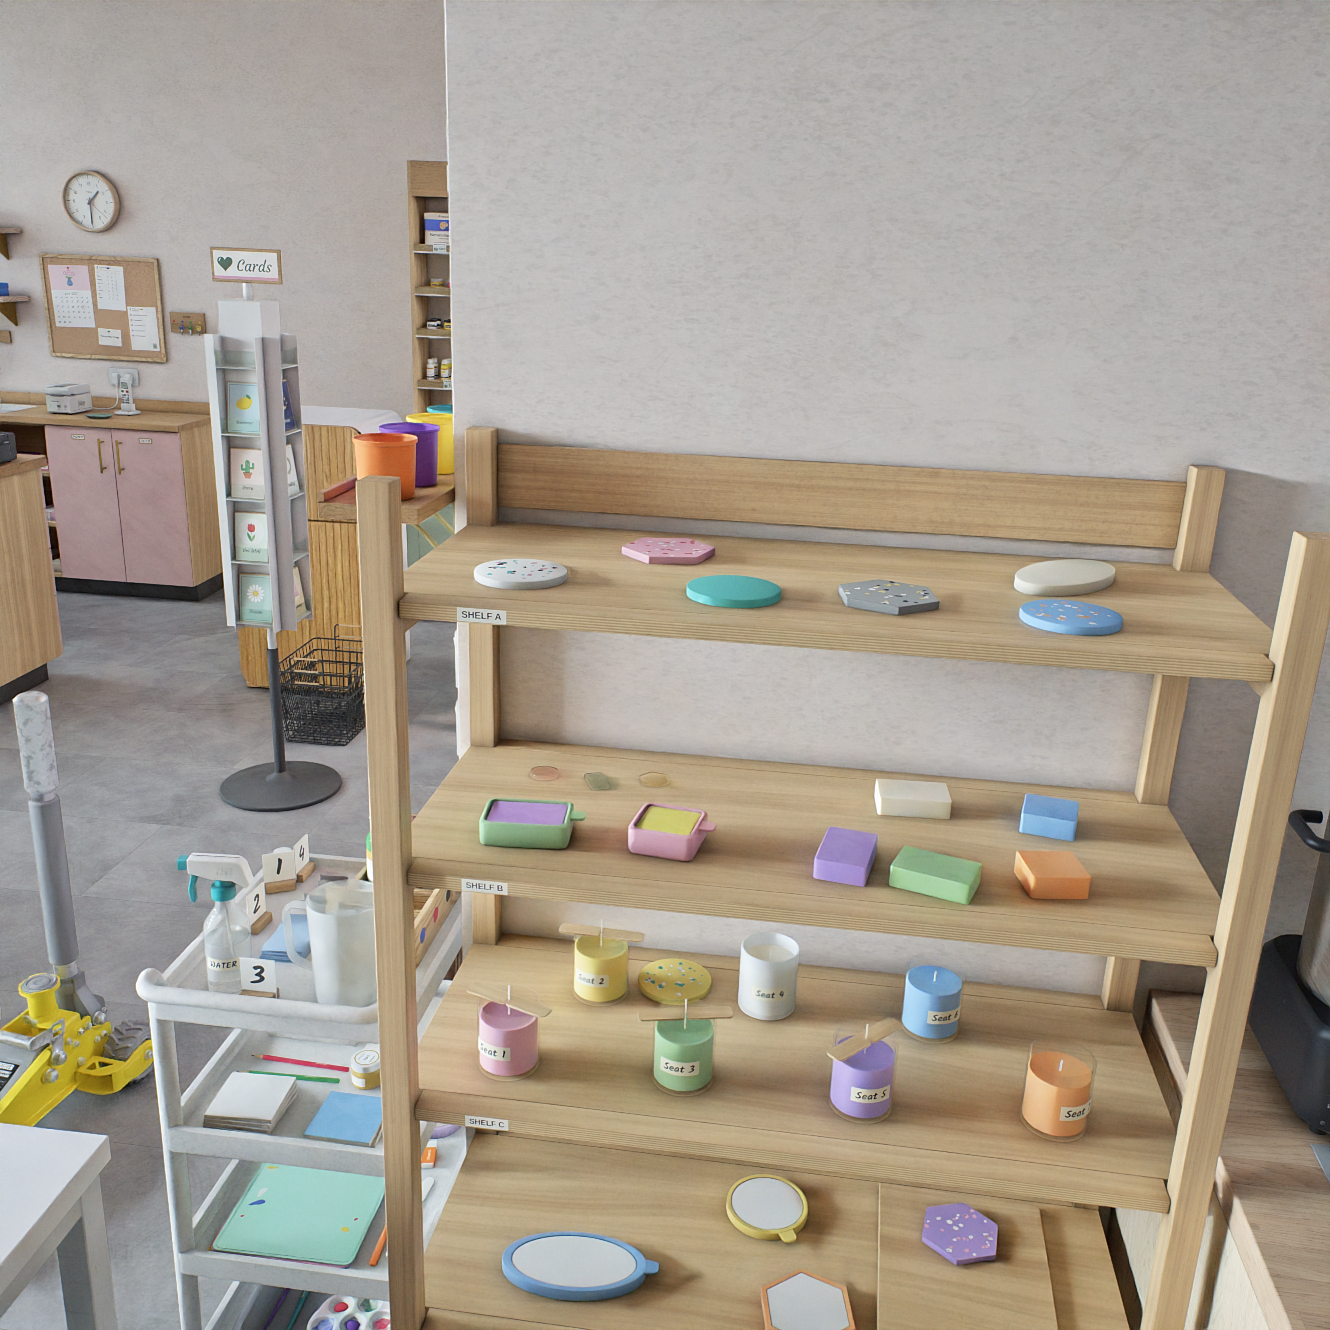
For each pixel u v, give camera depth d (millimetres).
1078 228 1421
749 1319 1570
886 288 1467
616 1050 1552
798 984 1705
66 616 6099
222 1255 1885
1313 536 1115
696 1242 1686
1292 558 1134
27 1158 1394
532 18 1430
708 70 1422
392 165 5954
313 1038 2055
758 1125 1430
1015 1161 1390
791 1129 1426
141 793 4246
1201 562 1482
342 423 4923
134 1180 2538
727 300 1495
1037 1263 1663
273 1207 1997
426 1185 2062
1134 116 1379
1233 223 1398
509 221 1501
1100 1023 1645
